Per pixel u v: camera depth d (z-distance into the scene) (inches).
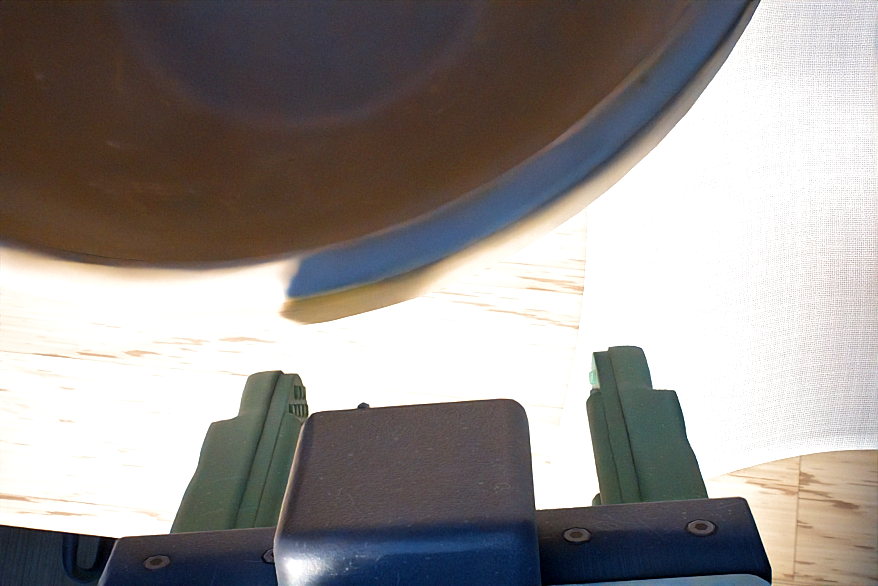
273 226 14.06
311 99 16.67
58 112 15.53
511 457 7.05
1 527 52.02
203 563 7.97
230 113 16.65
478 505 6.63
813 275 16.13
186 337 16.50
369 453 7.21
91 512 16.11
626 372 10.66
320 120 16.56
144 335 16.54
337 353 16.33
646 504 8.14
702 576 7.41
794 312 16.04
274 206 14.74
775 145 16.50
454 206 11.36
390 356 16.28
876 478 15.59
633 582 7.39
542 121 13.86
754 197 16.37
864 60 16.63
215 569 7.90
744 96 16.65
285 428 10.37
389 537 6.51
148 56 16.88
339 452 7.25
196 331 12.47
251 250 13.13
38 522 16.15
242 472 9.70
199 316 11.70
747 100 16.64
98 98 16.07
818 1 16.88
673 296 16.16
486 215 11.32
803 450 15.66
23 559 51.69
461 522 6.53
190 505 9.35
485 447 7.16
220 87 16.78
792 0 16.90
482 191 11.38
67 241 12.91
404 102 16.43
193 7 17.05
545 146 11.49
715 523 7.89
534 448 15.93
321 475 7.04
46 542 51.78
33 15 16.24
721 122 16.61
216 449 10.07
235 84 16.78
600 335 16.11
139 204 14.42
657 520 7.97
